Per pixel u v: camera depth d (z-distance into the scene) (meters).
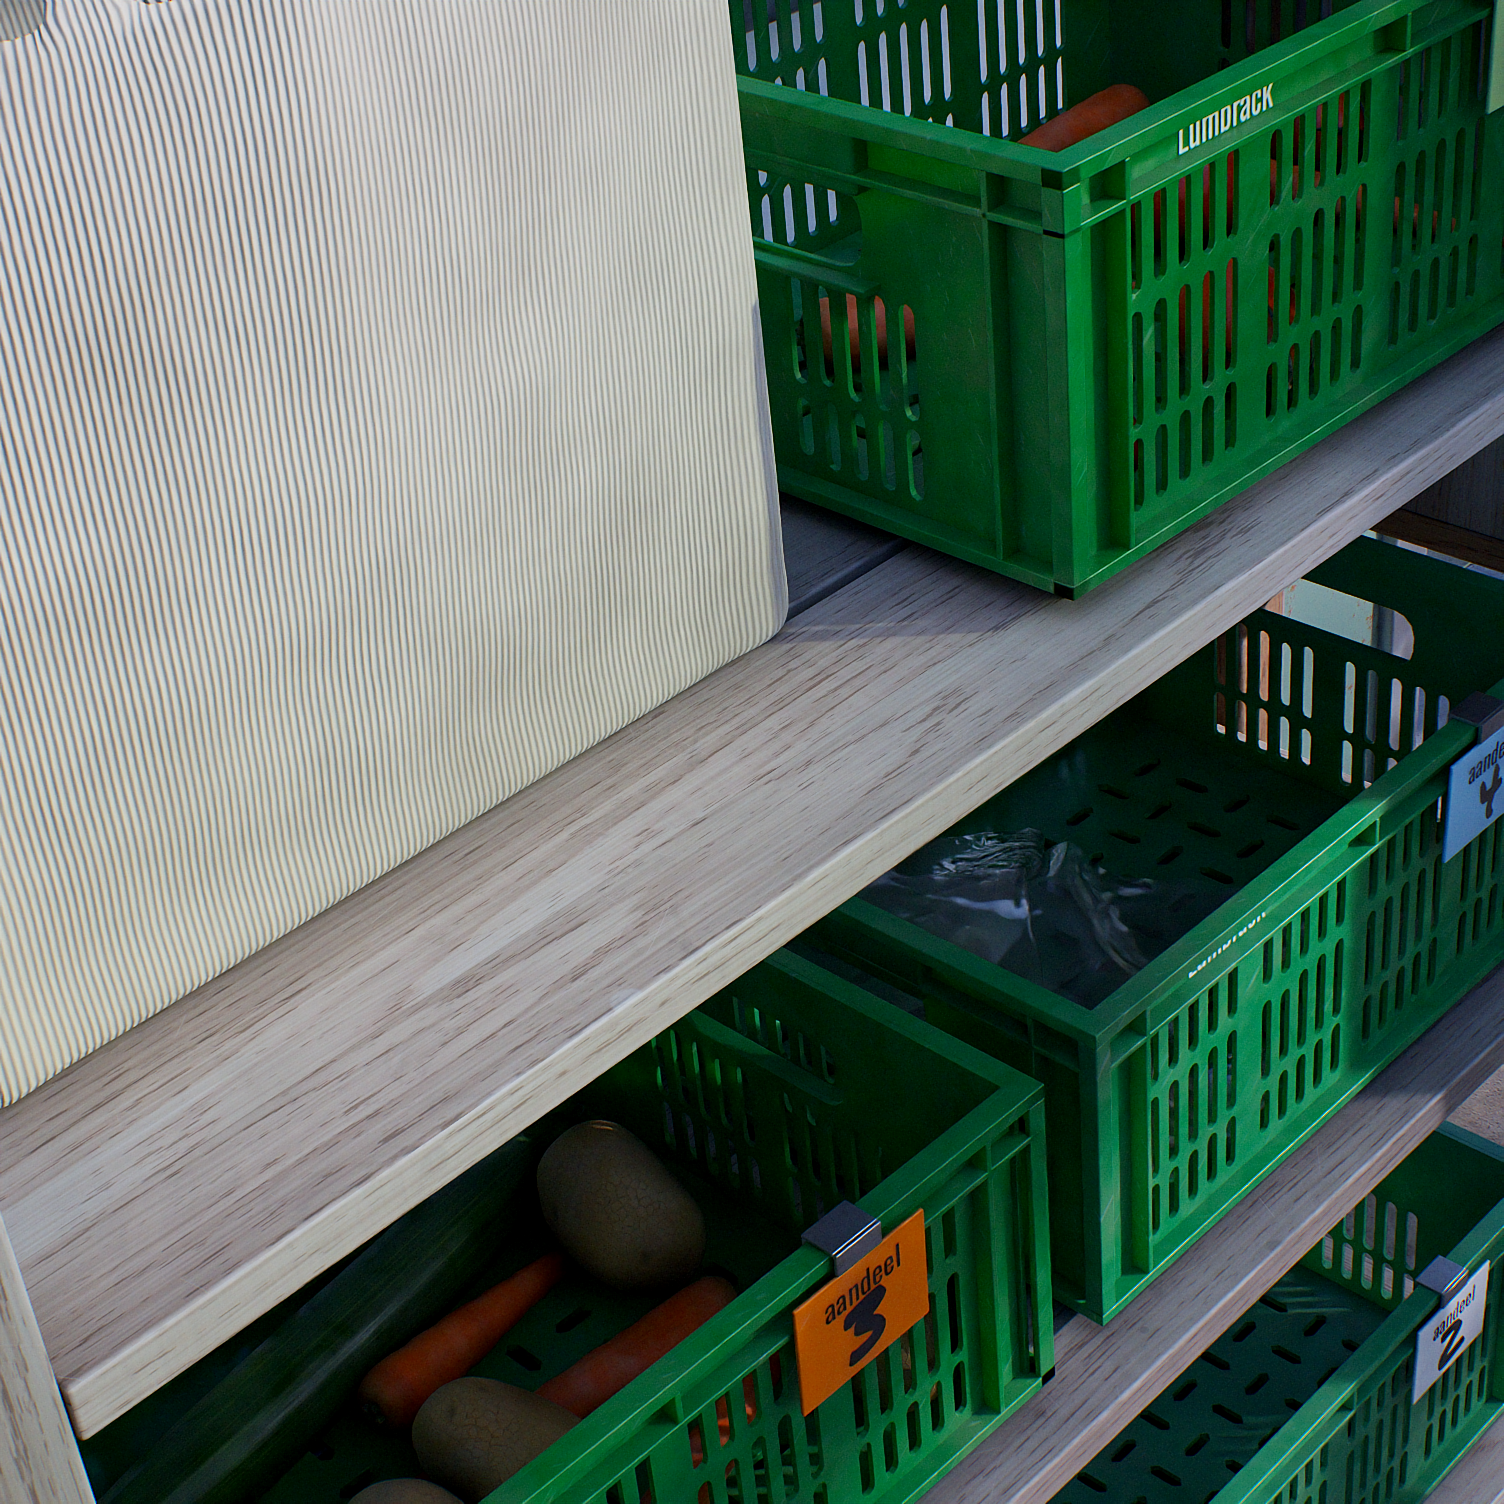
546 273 0.804
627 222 0.829
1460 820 1.231
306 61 0.697
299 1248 0.728
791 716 0.921
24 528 0.709
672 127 0.834
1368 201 1.016
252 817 0.807
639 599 0.903
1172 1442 1.550
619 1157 1.172
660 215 0.842
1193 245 0.943
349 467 0.767
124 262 0.691
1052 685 0.922
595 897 0.842
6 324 0.680
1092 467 0.944
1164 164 0.913
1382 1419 1.441
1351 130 0.991
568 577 0.869
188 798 0.783
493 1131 0.771
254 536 0.756
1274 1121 1.221
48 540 0.714
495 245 0.779
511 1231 1.194
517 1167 1.206
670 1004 0.812
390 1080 0.776
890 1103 1.099
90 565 0.725
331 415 0.755
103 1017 0.793
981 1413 1.103
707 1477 0.976
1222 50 1.278
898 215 0.935
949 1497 1.089
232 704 0.780
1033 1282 1.088
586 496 0.859
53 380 0.694
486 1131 0.769
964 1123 1.023
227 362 0.723
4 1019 0.766
